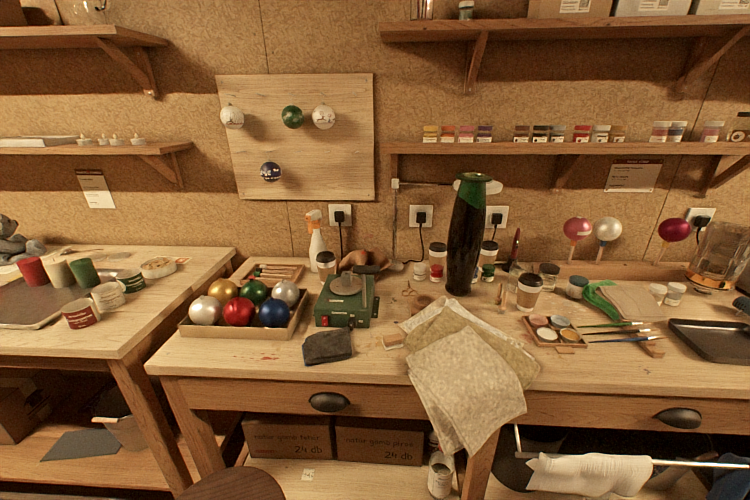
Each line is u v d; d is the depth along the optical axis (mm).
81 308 853
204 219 1241
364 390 763
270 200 1192
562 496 1047
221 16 953
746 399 706
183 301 979
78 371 1652
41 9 972
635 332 828
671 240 1025
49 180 1209
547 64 957
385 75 994
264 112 1048
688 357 769
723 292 1028
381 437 1081
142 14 962
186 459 1195
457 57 962
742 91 957
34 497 1282
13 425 1237
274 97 1027
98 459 1197
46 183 1215
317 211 1104
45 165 1184
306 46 973
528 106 1008
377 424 1077
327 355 765
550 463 746
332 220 1201
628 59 940
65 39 876
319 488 1074
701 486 1072
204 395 804
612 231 1009
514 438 963
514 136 954
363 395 770
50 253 1236
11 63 1042
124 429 1149
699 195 1094
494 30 805
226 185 1177
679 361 757
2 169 1201
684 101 977
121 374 809
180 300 965
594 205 1129
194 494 760
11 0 903
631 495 776
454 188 1021
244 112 1051
